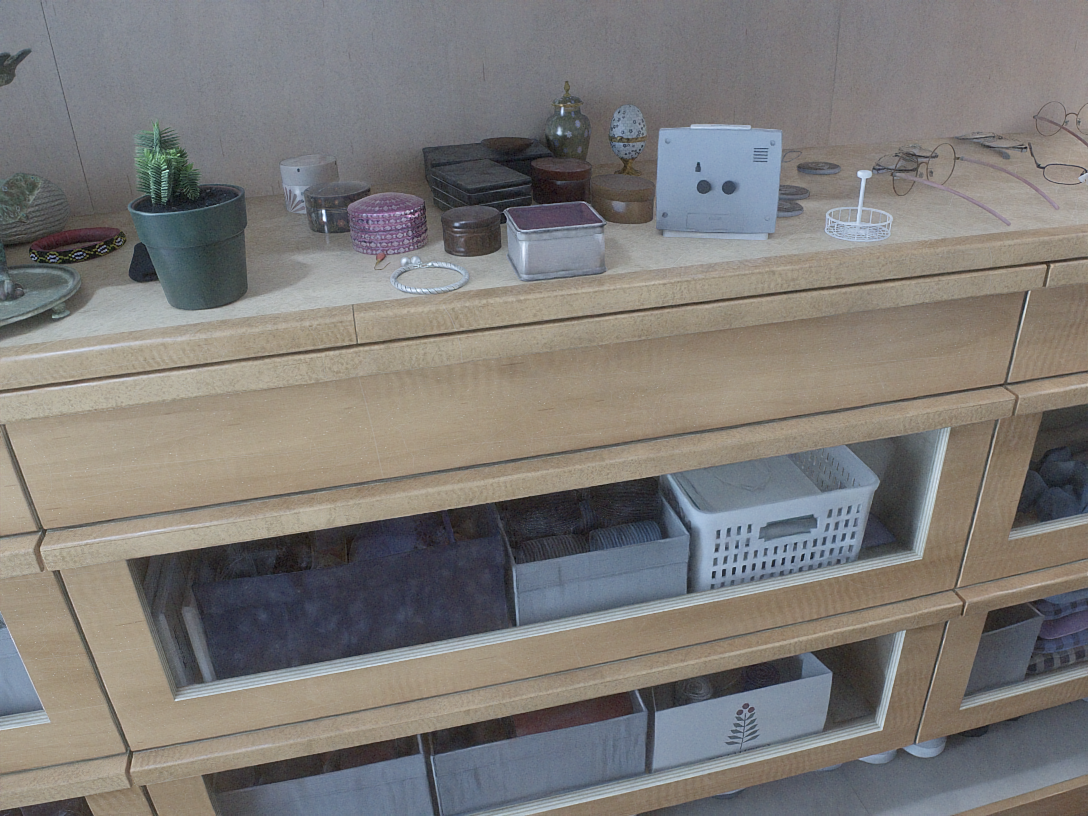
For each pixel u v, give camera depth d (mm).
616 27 1109
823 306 828
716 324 809
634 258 827
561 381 824
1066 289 916
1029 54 1258
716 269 792
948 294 856
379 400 790
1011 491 1040
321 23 1027
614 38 1115
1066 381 967
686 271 789
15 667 861
